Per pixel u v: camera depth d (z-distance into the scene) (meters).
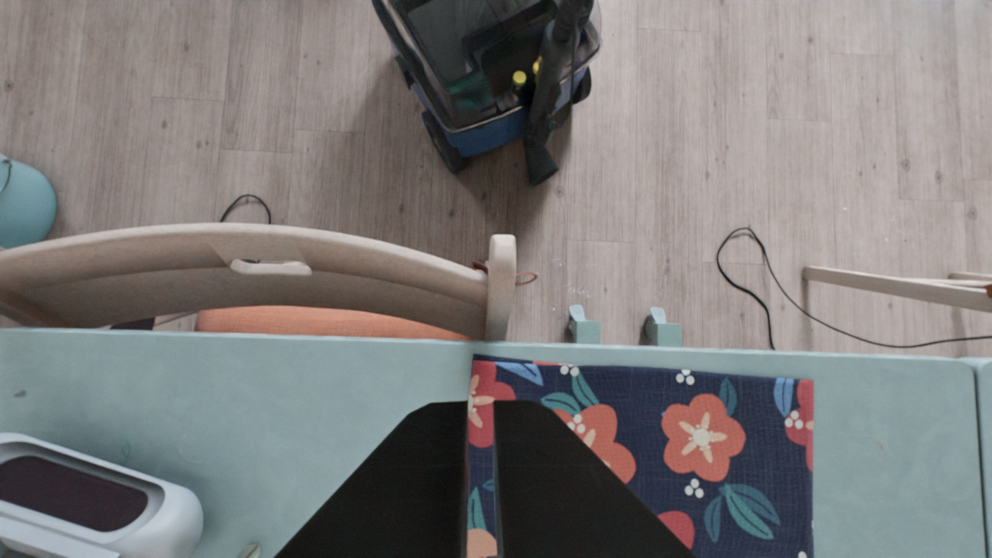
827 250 1.100
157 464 0.296
